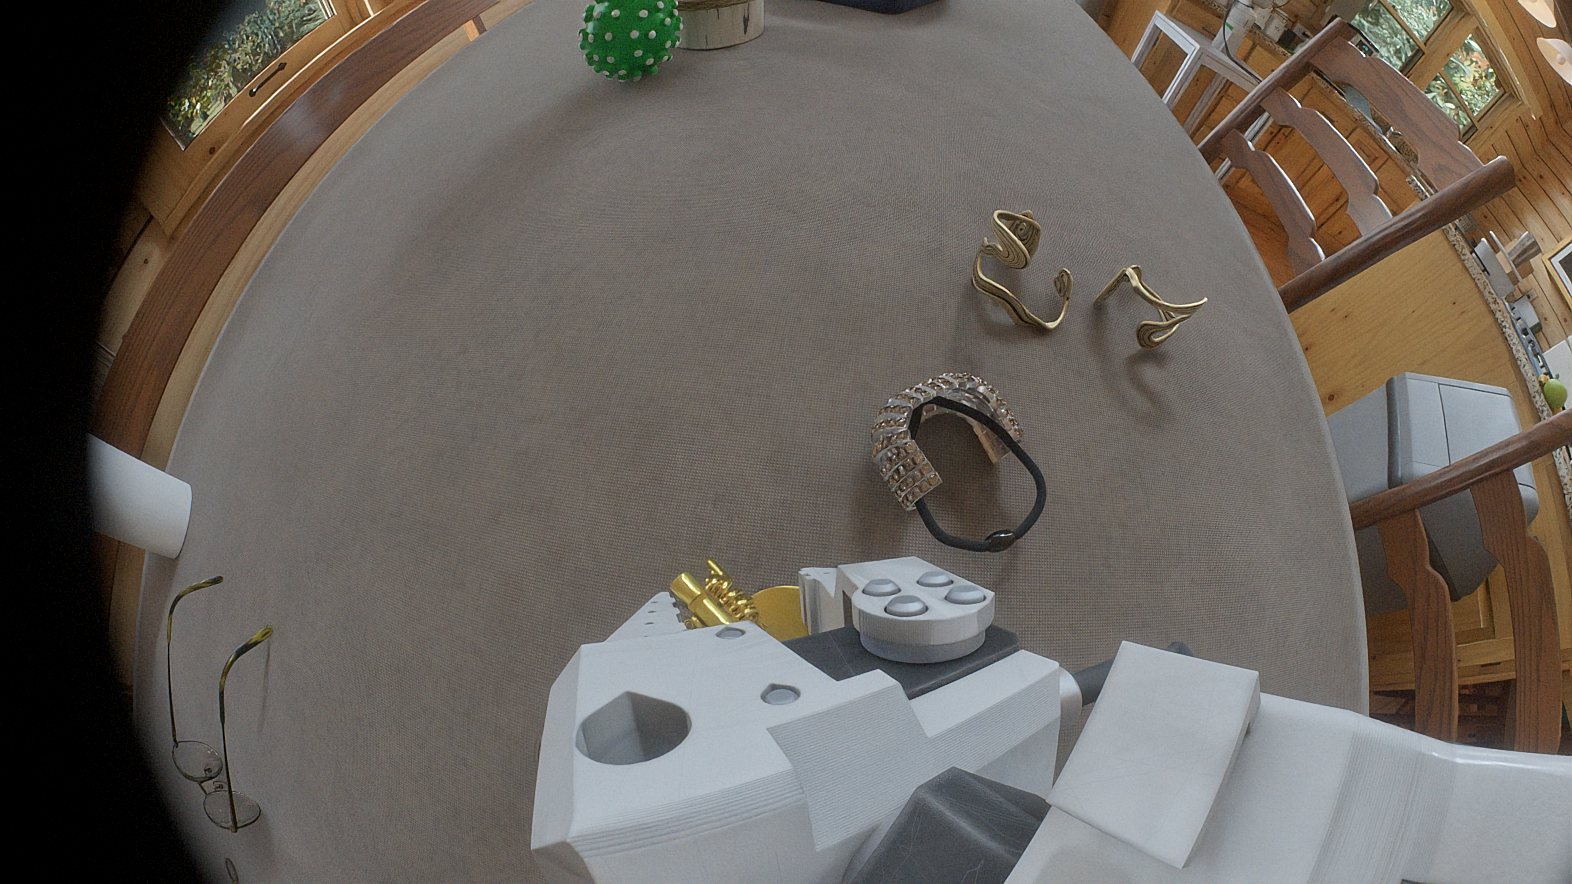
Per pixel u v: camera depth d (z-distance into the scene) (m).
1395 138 1.420
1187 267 0.293
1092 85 0.419
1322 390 1.071
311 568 0.111
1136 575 0.193
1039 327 0.236
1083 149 0.334
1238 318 0.284
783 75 0.310
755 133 0.268
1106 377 0.232
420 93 0.270
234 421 0.107
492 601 0.139
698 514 0.171
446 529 0.144
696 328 0.202
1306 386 0.265
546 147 0.241
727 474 0.179
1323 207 1.714
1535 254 0.374
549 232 0.211
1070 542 0.193
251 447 0.110
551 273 0.200
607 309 0.198
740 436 0.186
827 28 0.371
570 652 0.141
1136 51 1.241
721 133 0.264
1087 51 0.491
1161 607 0.189
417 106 0.261
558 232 0.212
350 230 0.186
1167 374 0.243
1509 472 0.188
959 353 0.220
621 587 0.155
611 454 0.173
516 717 0.125
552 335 0.187
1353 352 0.944
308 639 0.097
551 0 0.405
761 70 0.310
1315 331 1.093
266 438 0.118
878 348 0.213
